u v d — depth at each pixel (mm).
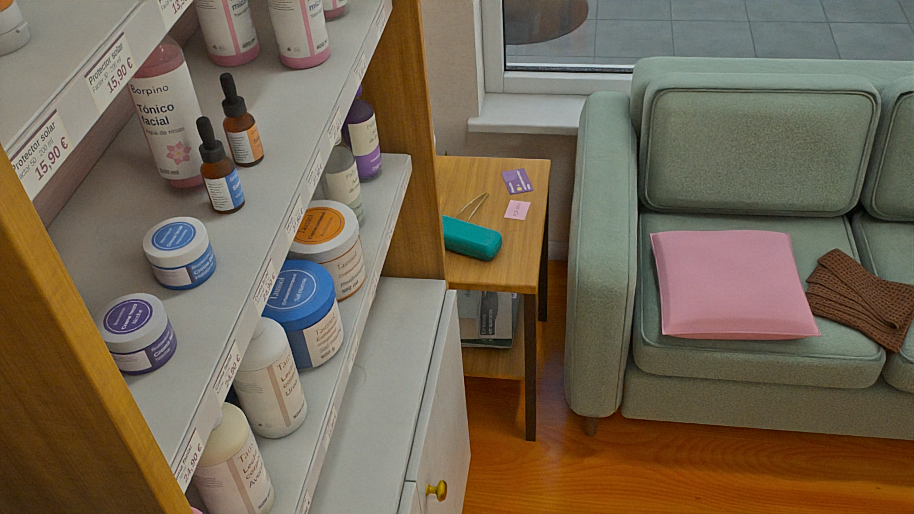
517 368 1905
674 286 1663
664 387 1784
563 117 2156
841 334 1644
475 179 1915
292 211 828
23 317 409
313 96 973
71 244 804
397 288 1536
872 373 1631
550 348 2225
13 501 546
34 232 387
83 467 502
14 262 382
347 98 993
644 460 1960
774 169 1804
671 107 1772
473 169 1942
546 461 1973
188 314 726
